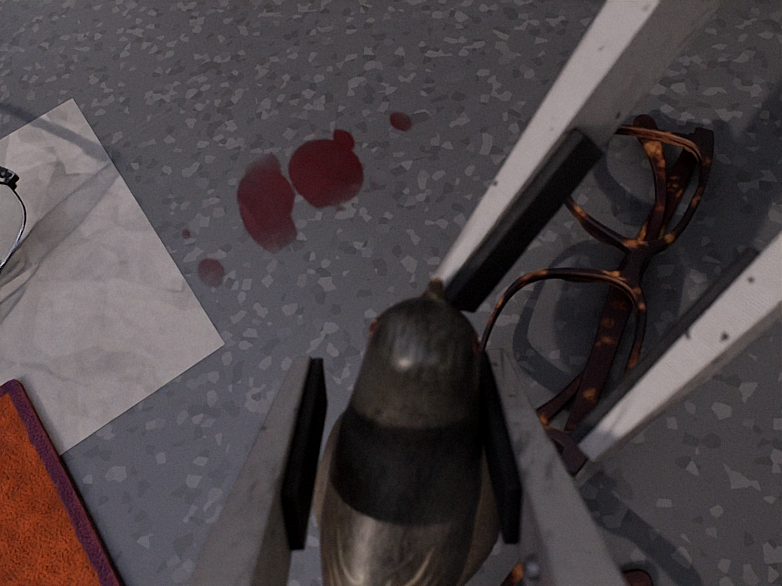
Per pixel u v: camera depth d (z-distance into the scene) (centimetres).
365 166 26.0
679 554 17.9
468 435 8.6
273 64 29.6
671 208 22.7
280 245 24.8
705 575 17.6
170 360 23.2
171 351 23.3
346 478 9.0
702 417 19.5
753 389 19.7
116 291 24.9
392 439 8.5
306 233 24.9
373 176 25.7
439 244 23.8
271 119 28.0
